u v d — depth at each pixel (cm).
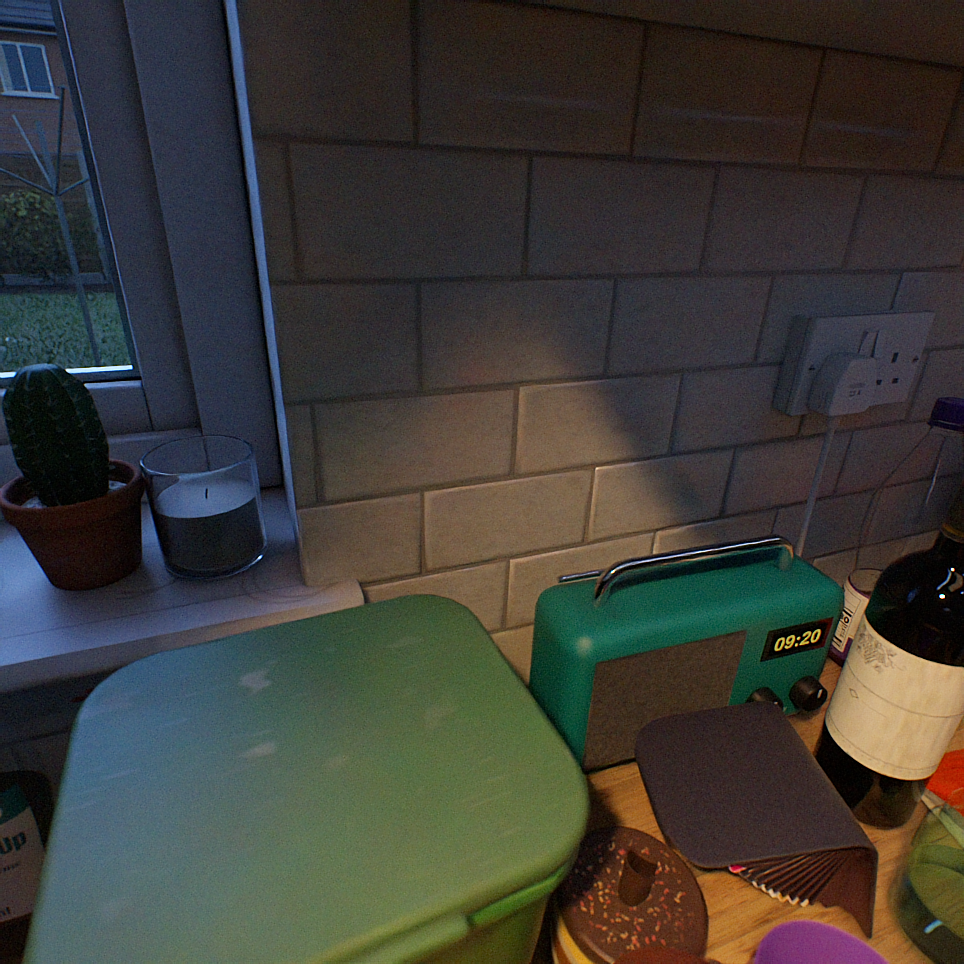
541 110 37.6
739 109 42.2
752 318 50.3
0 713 41.0
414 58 34.2
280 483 60.9
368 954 20.7
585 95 38.1
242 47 31.2
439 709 30.2
